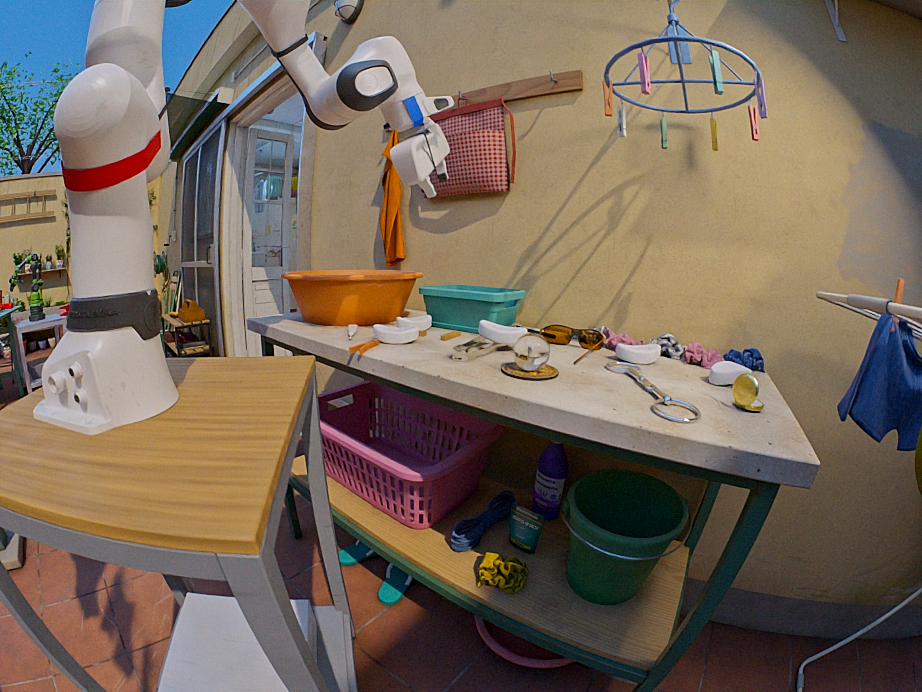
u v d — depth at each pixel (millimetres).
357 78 481
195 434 302
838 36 322
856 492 469
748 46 498
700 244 691
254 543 188
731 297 665
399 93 555
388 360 610
